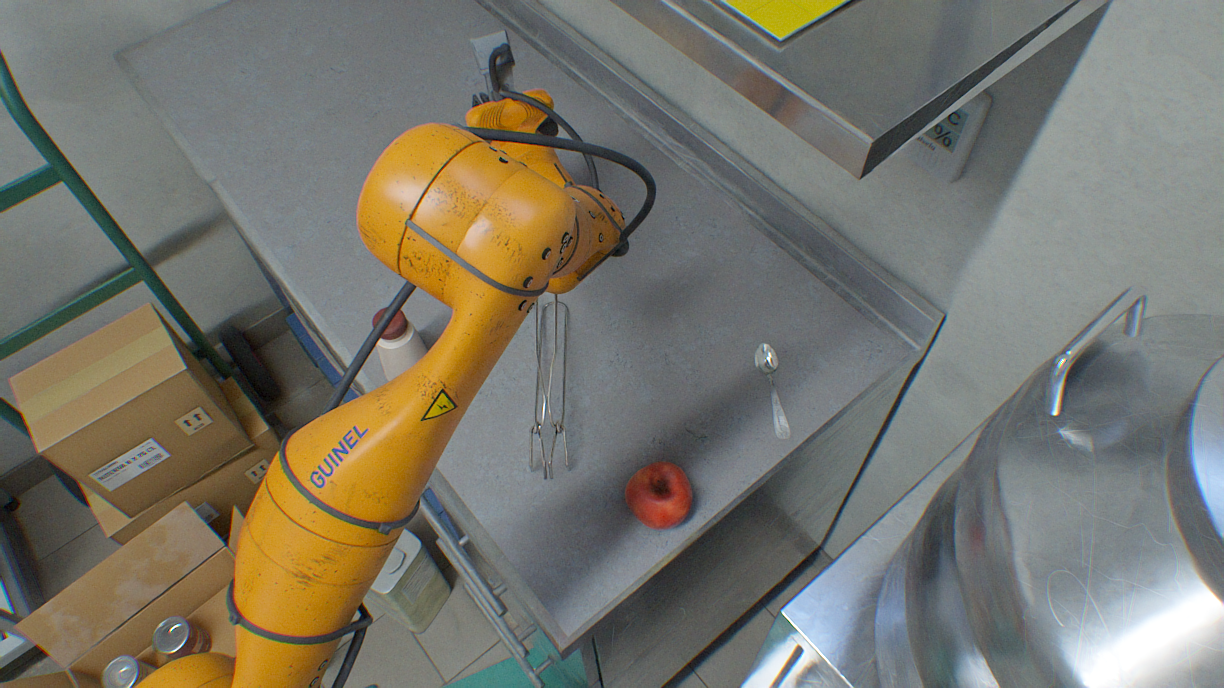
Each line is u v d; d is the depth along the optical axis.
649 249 1.147
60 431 1.392
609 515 0.941
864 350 1.045
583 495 0.955
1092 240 0.790
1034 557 0.490
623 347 1.062
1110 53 0.675
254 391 2.080
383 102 1.333
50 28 1.362
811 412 1.001
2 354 1.424
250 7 1.488
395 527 0.509
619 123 1.284
